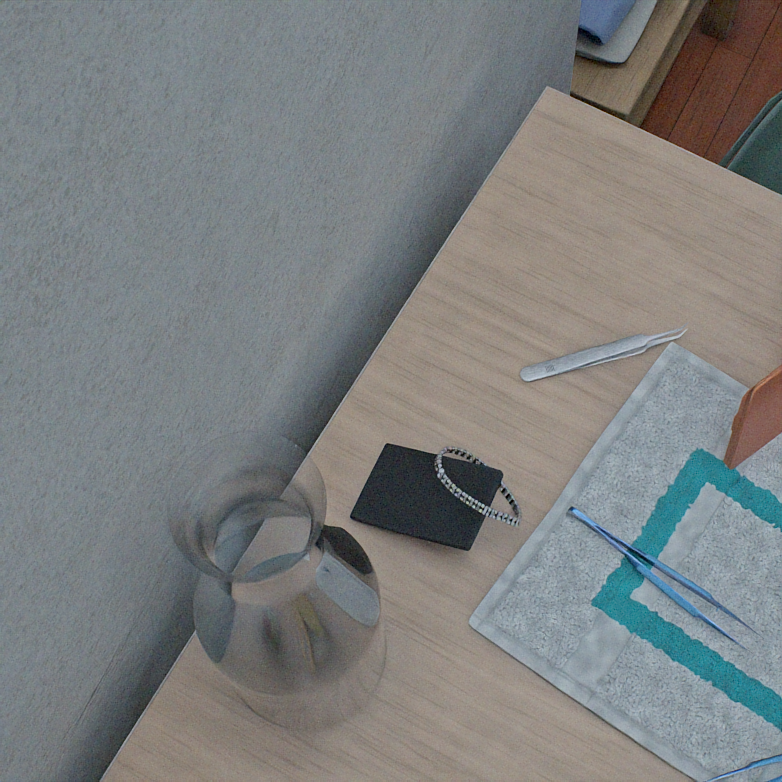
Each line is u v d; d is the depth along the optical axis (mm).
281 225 742
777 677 814
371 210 879
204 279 676
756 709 807
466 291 921
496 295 920
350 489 866
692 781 794
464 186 1073
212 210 648
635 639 824
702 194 952
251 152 661
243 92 622
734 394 887
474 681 818
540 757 800
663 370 894
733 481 864
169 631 862
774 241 937
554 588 837
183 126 581
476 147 1055
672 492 861
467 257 932
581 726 808
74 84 485
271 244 740
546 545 847
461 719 809
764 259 932
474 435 881
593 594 835
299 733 806
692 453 871
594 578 839
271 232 733
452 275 926
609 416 886
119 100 520
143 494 722
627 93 1348
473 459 868
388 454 869
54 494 619
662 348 905
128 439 672
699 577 839
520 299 919
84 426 618
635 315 914
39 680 694
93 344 592
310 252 805
